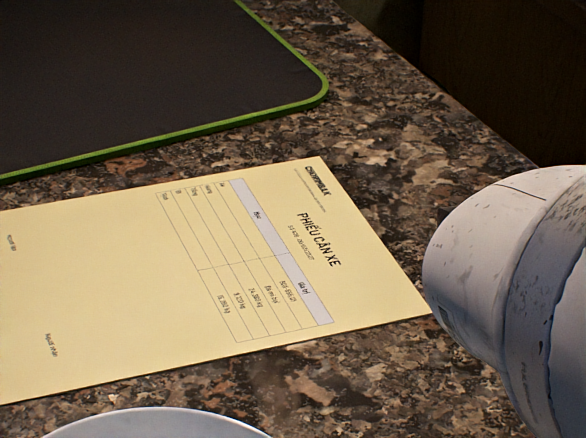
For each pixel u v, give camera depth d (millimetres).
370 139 856
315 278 744
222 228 776
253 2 993
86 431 564
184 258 754
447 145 853
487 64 1685
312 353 698
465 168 834
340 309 724
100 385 675
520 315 324
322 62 929
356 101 891
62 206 788
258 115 866
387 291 737
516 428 660
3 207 788
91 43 930
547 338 313
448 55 1751
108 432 568
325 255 760
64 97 875
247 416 661
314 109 881
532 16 1588
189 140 848
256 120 866
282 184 812
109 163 826
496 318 334
